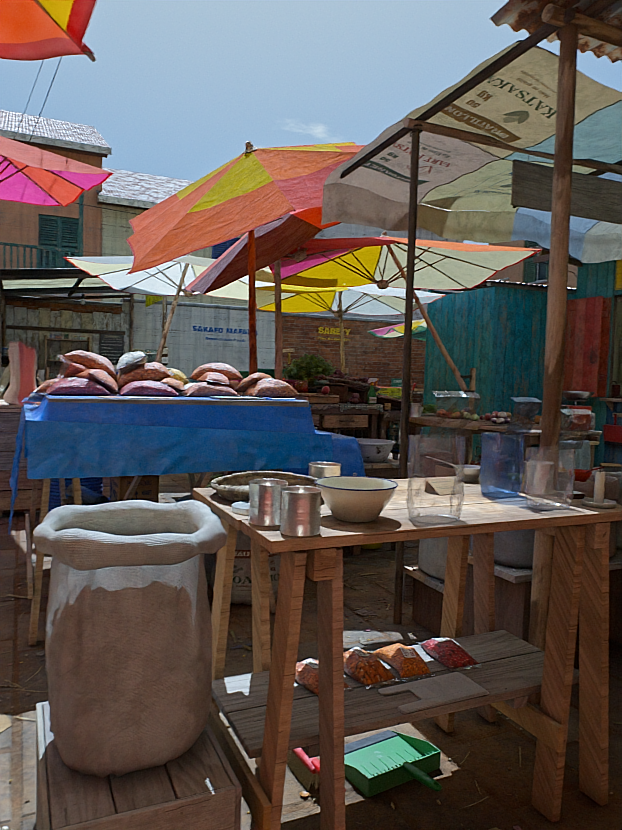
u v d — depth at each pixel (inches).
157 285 331.16
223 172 164.76
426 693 59.54
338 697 49.17
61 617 46.25
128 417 97.03
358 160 123.16
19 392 187.15
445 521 52.33
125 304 459.08
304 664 61.92
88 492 128.66
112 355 455.57
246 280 314.18
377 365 547.68
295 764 66.66
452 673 63.75
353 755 69.59
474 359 292.71
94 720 45.92
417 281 273.49
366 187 133.94
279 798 47.67
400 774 65.04
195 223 146.46
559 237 78.47
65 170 155.56
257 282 310.81
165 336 290.83
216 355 489.10
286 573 48.11
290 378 259.92
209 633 51.57
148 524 56.56
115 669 46.16
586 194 120.35
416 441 223.41
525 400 291.52
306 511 46.01
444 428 313.41
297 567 46.98
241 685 60.43
